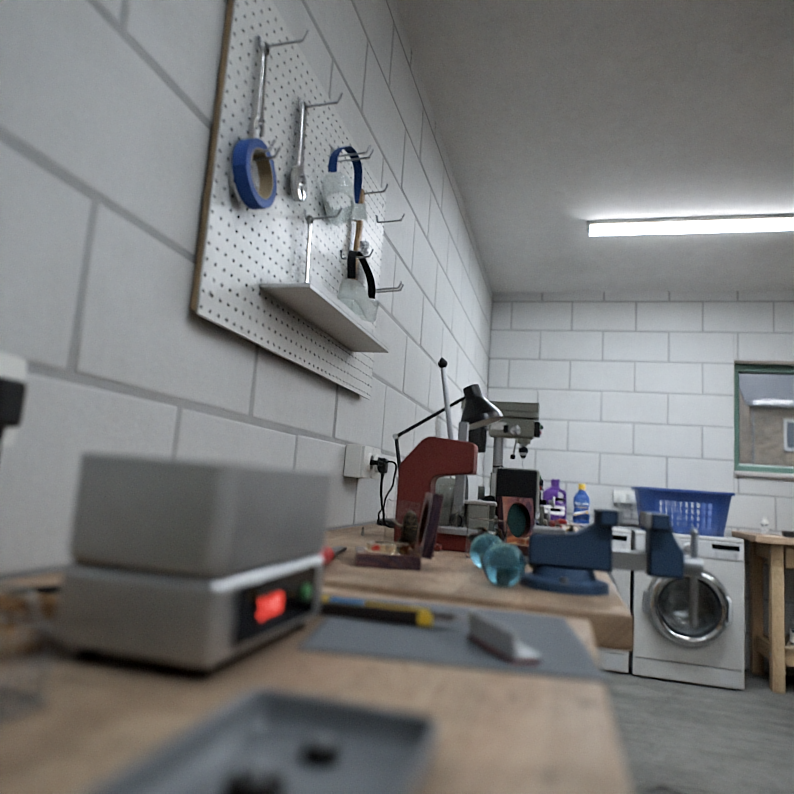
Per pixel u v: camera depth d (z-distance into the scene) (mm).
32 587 592
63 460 738
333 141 1464
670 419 4451
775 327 4372
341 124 1510
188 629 389
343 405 1666
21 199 668
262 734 311
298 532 504
